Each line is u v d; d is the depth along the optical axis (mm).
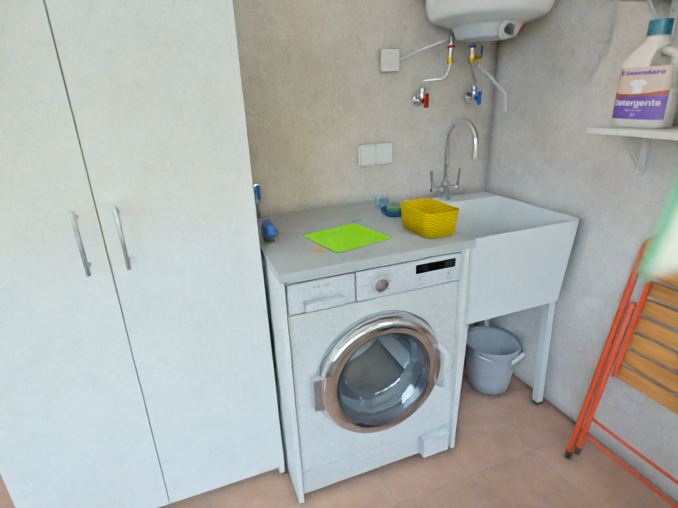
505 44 1810
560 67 1581
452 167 1967
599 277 1573
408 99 1780
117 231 1108
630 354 1427
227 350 1335
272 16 1495
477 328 2079
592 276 1600
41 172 1006
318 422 1415
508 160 1904
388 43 1673
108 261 1125
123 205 1093
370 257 1237
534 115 1729
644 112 1199
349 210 1735
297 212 1737
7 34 905
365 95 1708
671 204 81
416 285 1372
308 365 1325
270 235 1361
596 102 1472
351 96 1689
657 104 1171
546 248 1556
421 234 1383
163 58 1021
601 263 1556
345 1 1566
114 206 1086
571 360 1757
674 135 1098
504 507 1441
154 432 1335
